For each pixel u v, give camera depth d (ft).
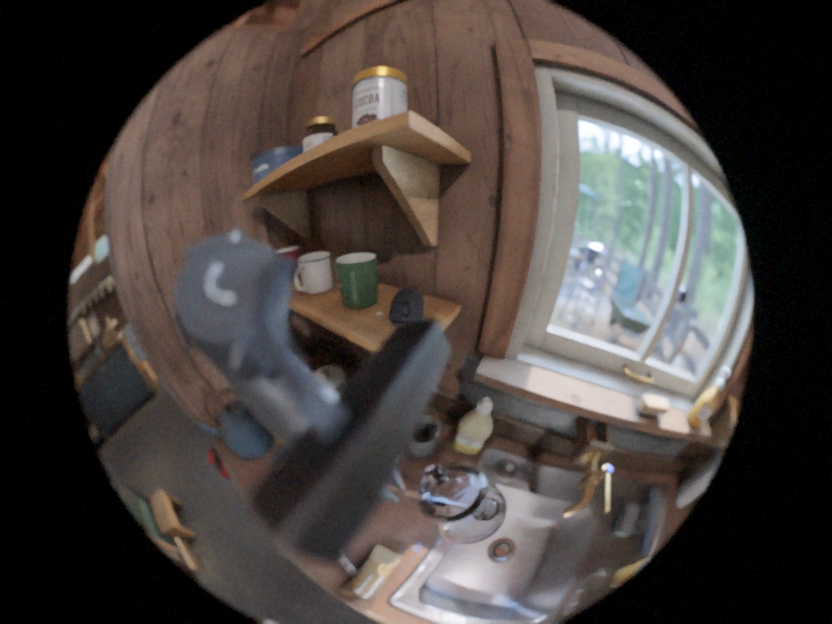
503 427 1.526
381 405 0.214
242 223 1.498
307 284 1.434
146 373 3.393
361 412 0.210
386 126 0.463
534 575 0.529
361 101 0.573
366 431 0.184
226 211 1.302
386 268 1.539
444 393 1.776
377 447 0.188
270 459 1.312
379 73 0.478
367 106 0.582
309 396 0.178
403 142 0.582
